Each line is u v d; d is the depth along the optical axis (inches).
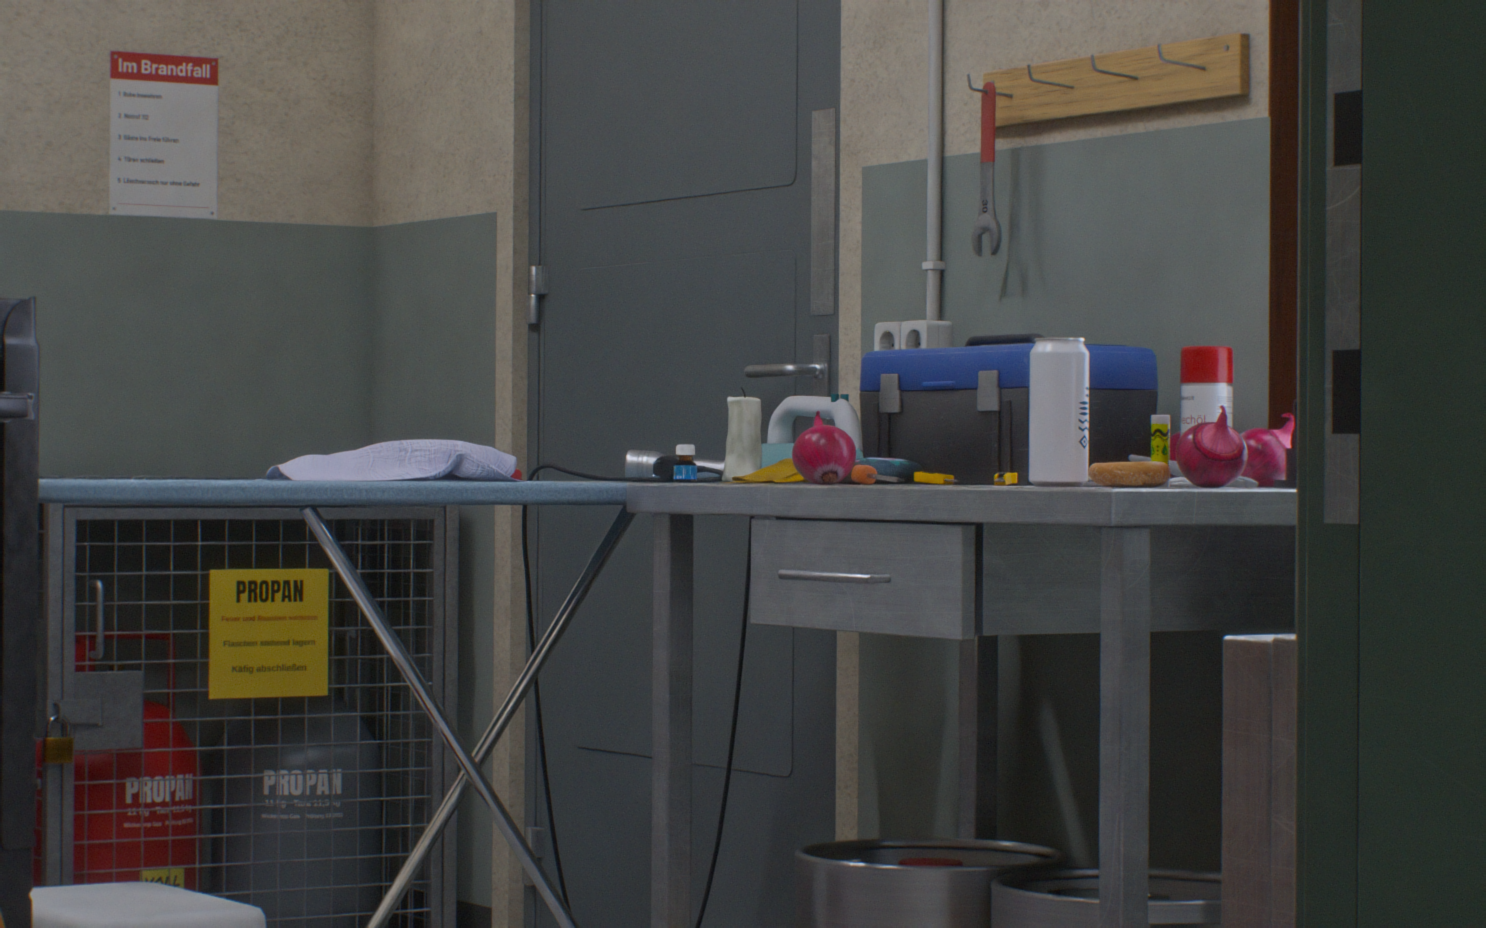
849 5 210.21
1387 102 51.64
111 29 253.91
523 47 246.25
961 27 200.47
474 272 250.60
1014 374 177.66
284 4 260.90
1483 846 49.84
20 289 250.37
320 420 262.39
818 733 214.84
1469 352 50.15
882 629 165.28
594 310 238.47
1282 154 178.14
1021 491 155.32
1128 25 187.54
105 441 253.66
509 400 246.06
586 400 239.30
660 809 183.80
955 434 182.10
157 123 255.67
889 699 206.03
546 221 244.45
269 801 246.18
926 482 179.02
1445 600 50.53
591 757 238.51
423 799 256.72
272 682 241.68
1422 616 50.93
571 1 241.68
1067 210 191.90
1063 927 164.80
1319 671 53.69
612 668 236.02
